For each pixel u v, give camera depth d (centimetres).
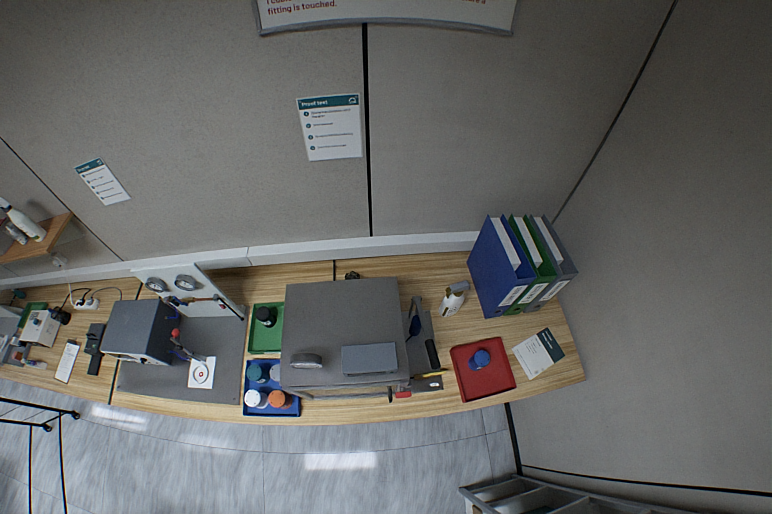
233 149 68.6
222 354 92.3
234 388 85.5
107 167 60.2
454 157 80.4
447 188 91.8
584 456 83.6
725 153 32.4
